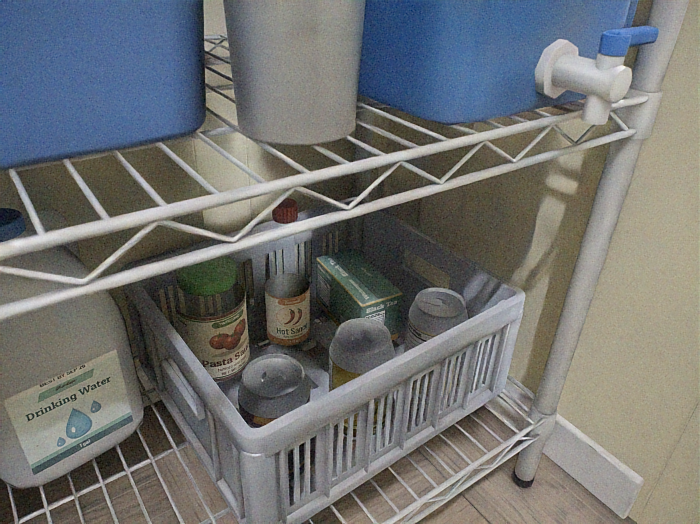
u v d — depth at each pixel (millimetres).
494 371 619
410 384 511
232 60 305
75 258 517
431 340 512
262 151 733
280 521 487
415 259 883
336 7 277
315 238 755
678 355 563
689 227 519
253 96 302
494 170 367
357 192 823
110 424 553
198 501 671
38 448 505
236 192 259
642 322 586
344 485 521
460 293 658
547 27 354
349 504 675
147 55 278
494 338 592
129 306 614
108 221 229
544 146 625
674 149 510
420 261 872
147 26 272
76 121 274
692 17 468
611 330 620
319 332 734
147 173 654
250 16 278
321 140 313
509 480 712
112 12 259
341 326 553
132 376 561
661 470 618
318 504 503
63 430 516
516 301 571
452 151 746
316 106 301
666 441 602
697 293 530
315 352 912
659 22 418
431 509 560
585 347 656
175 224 248
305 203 815
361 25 302
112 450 731
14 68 247
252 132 315
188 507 664
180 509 661
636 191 551
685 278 535
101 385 526
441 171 775
